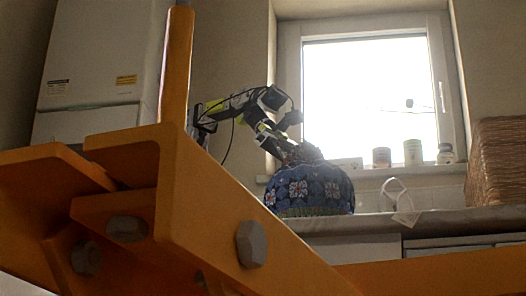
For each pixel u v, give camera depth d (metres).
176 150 0.286
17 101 2.435
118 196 0.337
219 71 2.636
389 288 0.618
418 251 1.617
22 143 2.457
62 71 2.407
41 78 2.627
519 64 2.410
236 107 2.052
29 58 2.535
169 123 0.293
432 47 2.687
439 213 1.610
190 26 0.430
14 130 2.404
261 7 2.724
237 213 0.336
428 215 1.614
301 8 2.813
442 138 2.522
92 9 2.500
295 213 1.712
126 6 2.472
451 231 1.648
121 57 2.378
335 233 1.666
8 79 2.375
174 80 0.409
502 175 1.667
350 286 0.521
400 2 2.750
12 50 2.408
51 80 2.401
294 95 2.714
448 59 2.676
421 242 1.627
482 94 2.390
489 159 1.691
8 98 2.371
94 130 2.276
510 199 1.638
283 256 0.389
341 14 2.842
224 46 2.679
